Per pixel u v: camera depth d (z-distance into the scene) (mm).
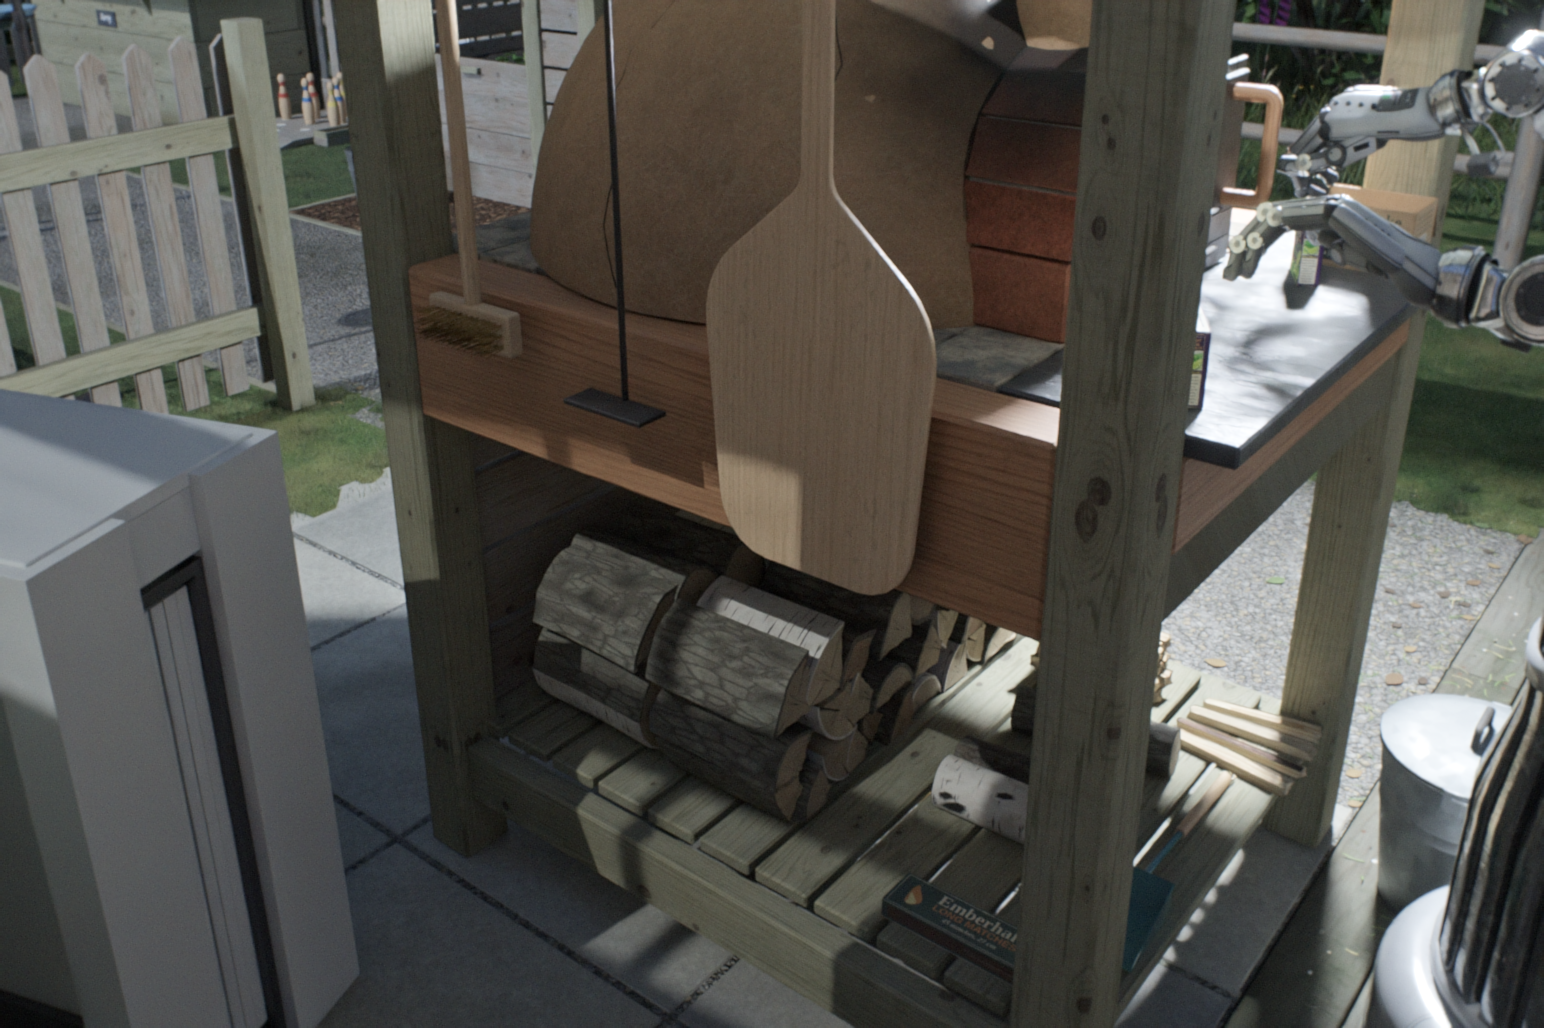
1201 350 1320
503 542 2150
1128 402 1215
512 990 1956
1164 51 1101
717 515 1599
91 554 1410
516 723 2169
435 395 1882
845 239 1308
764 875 1842
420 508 1983
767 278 1384
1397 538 3158
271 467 1660
